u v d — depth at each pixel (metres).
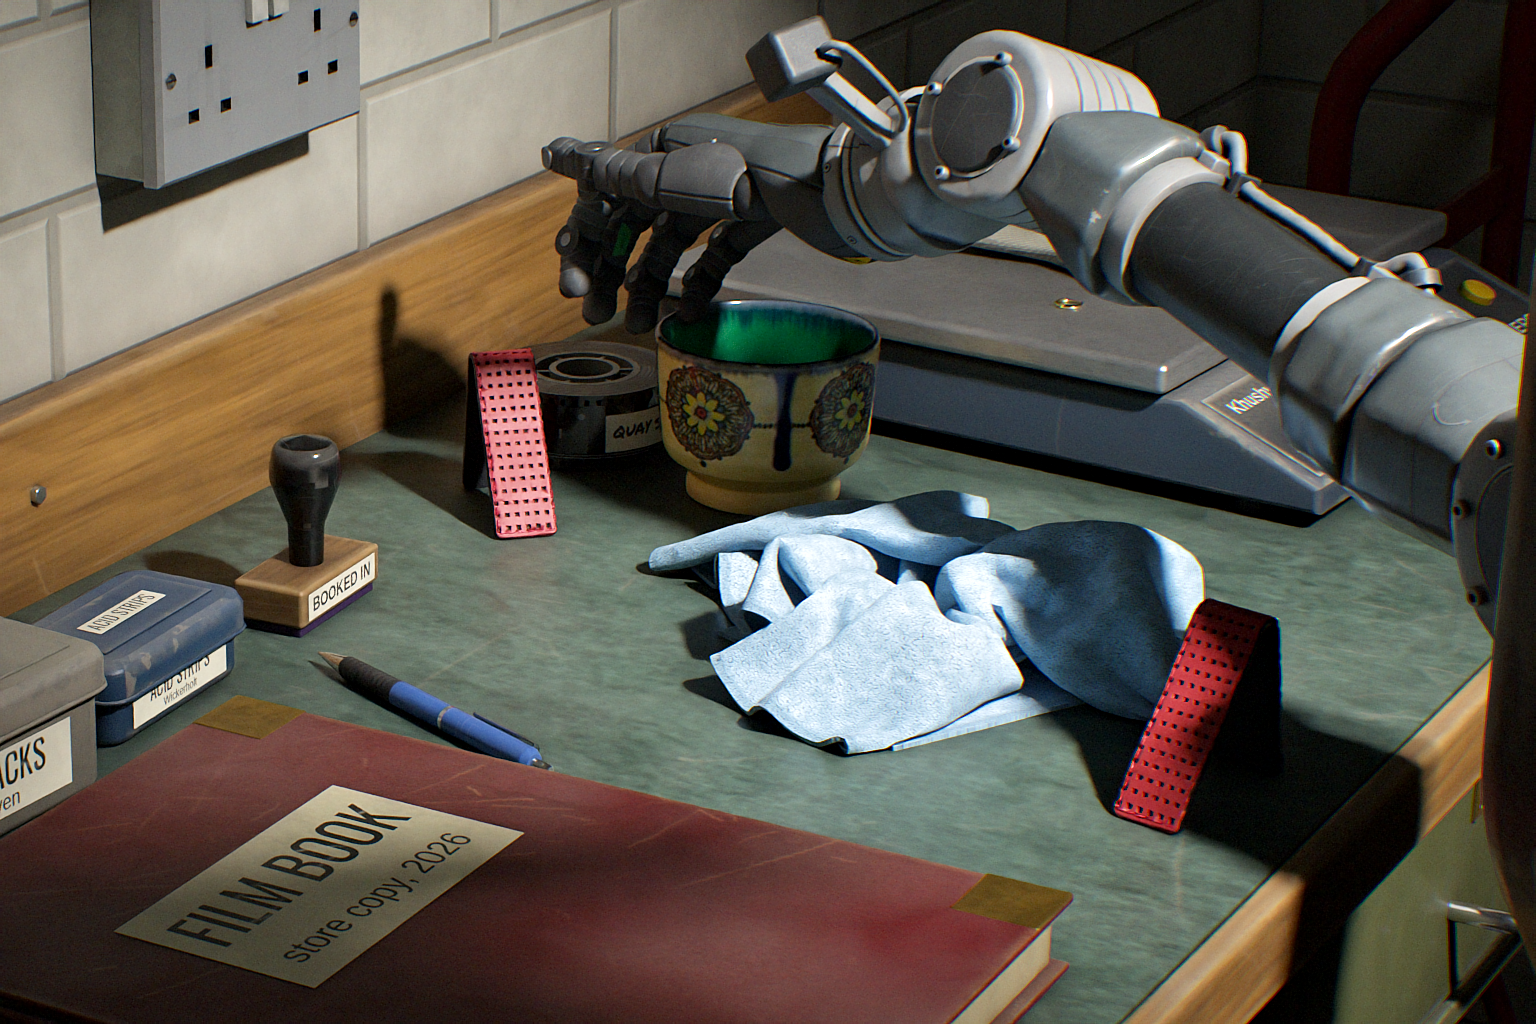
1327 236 1.324
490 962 1.159
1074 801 1.327
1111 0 2.380
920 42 2.158
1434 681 1.424
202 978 1.152
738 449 1.582
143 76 1.501
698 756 1.369
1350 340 1.262
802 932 1.175
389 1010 1.130
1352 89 2.080
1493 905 1.569
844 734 1.374
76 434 1.525
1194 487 1.603
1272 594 1.510
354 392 1.694
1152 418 1.605
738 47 1.975
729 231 1.602
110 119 1.518
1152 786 1.308
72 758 1.334
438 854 1.231
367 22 1.677
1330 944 1.387
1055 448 1.639
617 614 1.501
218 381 1.602
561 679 1.439
